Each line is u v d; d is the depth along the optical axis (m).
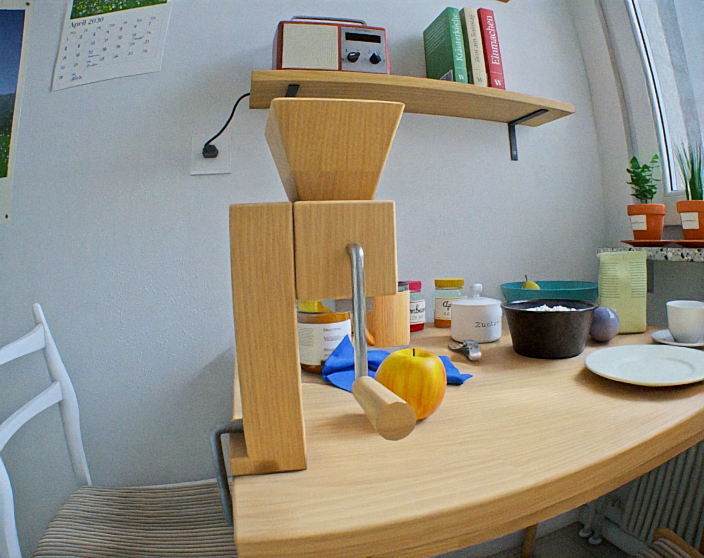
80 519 0.604
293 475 0.315
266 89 0.785
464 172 1.034
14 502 0.766
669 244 0.949
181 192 0.870
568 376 0.525
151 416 0.876
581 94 1.126
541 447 0.336
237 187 0.901
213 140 0.872
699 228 0.722
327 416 0.444
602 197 1.158
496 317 0.759
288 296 0.312
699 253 0.692
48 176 0.776
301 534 0.238
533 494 0.280
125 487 0.788
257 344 0.308
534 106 0.904
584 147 1.133
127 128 0.824
